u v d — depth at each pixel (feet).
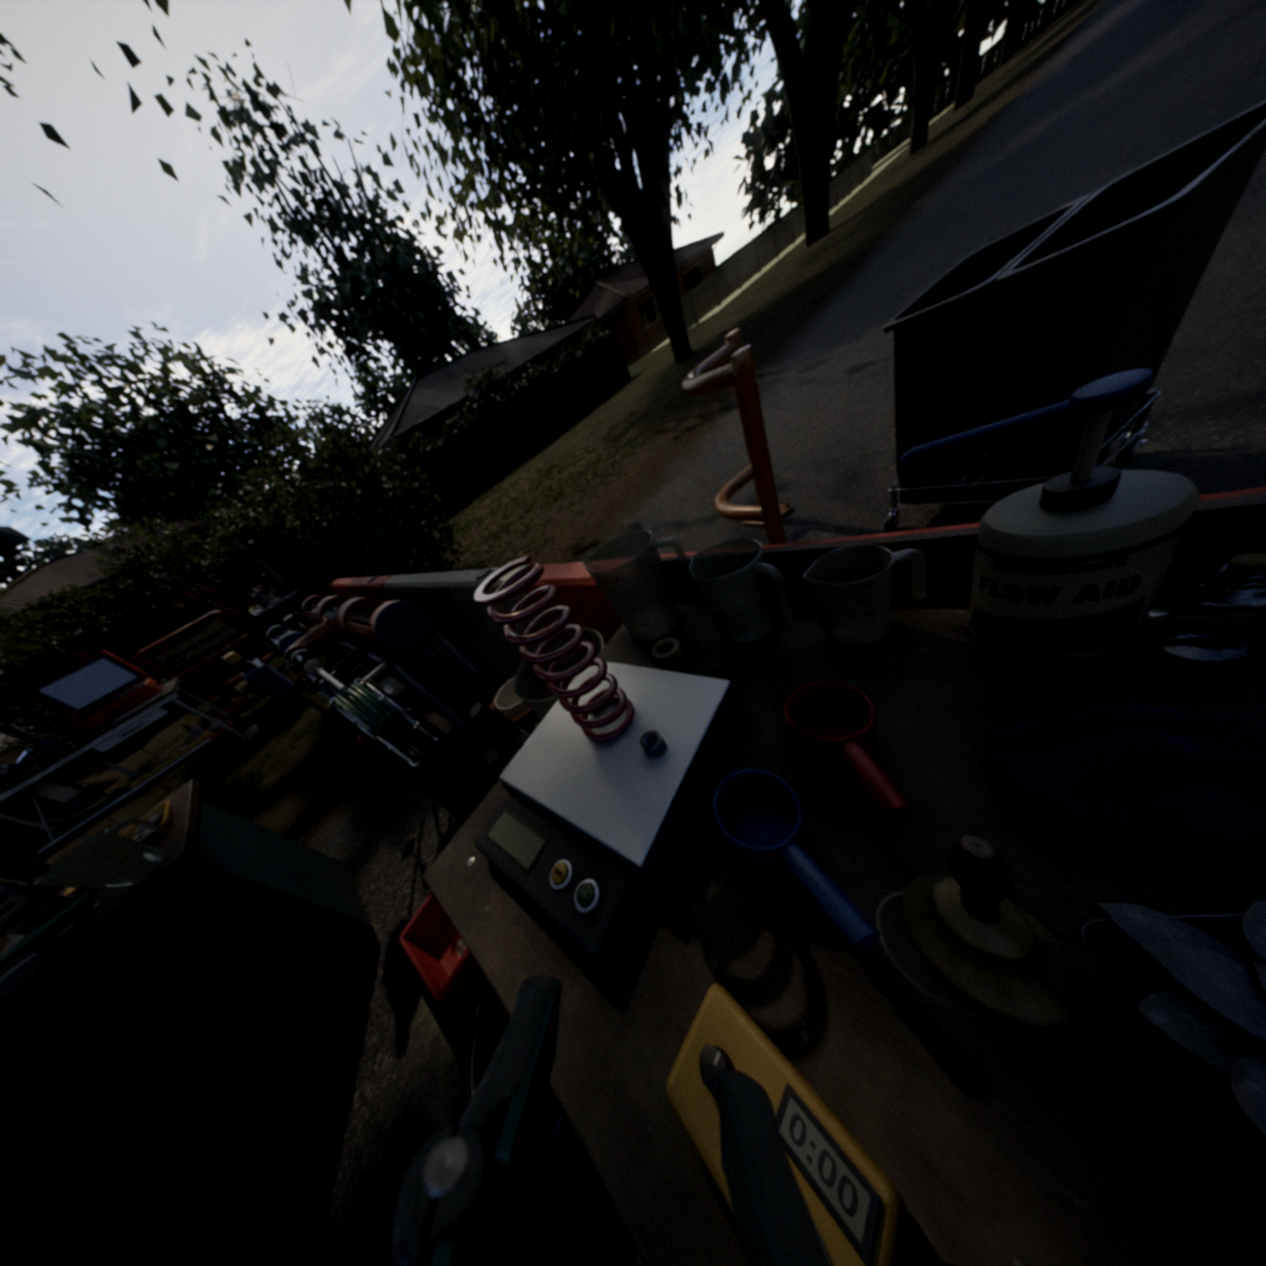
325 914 4.851
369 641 8.227
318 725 11.837
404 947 4.534
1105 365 4.358
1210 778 1.074
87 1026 3.832
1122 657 1.398
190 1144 4.405
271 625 17.504
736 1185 0.347
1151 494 1.162
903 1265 0.840
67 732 10.830
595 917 1.367
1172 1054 0.858
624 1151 1.091
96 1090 3.939
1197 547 1.415
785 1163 0.339
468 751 6.241
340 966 5.040
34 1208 3.871
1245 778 1.050
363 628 6.643
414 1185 0.261
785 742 1.647
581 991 1.354
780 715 1.750
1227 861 1.039
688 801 1.524
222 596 23.427
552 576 5.106
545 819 1.765
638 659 2.518
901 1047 1.007
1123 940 0.847
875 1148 0.943
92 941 3.760
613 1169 1.083
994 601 1.417
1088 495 1.191
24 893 3.894
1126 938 0.847
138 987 3.972
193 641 17.950
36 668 20.462
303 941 4.743
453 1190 0.259
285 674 18.075
